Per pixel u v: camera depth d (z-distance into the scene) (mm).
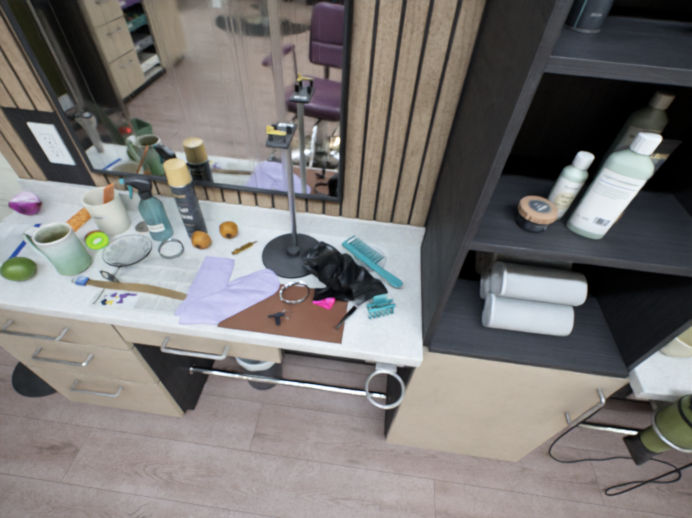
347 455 1432
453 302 960
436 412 1124
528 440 1196
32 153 1040
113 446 1410
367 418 1534
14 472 1333
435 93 780
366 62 753
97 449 1399
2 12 769
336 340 860
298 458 1416
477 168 594
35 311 896
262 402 1557
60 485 1313
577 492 1387
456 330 901
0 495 1283
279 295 941
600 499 1376
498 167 524
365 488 1359
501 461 1448
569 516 1333
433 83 766
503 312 855
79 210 1106
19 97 909
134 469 1360
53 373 1232
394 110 817
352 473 1390
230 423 1491
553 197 677
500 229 674
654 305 797
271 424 1497
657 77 427
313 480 1367
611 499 1378
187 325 869
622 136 728
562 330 855
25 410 1482
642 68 422
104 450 1398
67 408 1497
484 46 650
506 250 649
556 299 842
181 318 868
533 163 843
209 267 991
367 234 1086
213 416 1506
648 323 807
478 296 979
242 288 945
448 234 746
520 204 664
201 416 1504
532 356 862
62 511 1262
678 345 823
